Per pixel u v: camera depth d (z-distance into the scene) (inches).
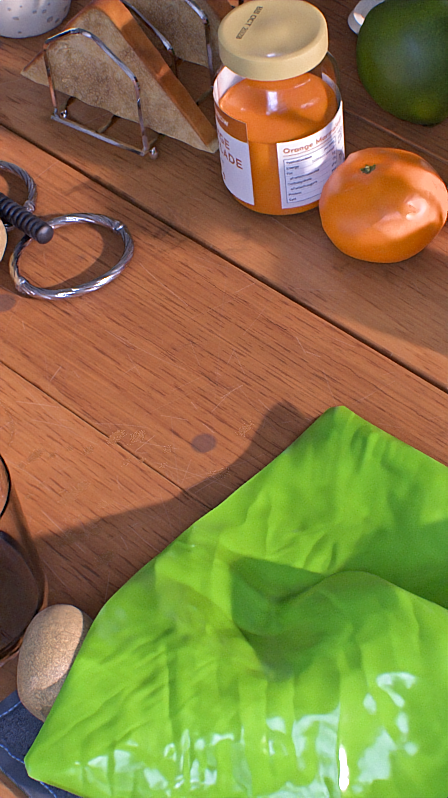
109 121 44.74
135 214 43.07
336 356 39.44
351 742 31.32
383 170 40.40
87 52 43.95
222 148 41.95
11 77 47.03
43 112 45.95
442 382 38.68
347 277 41.05
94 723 31.56
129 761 31.27
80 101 46.13
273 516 36.21
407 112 43.38
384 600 32.20
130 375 39.59
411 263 41.19
